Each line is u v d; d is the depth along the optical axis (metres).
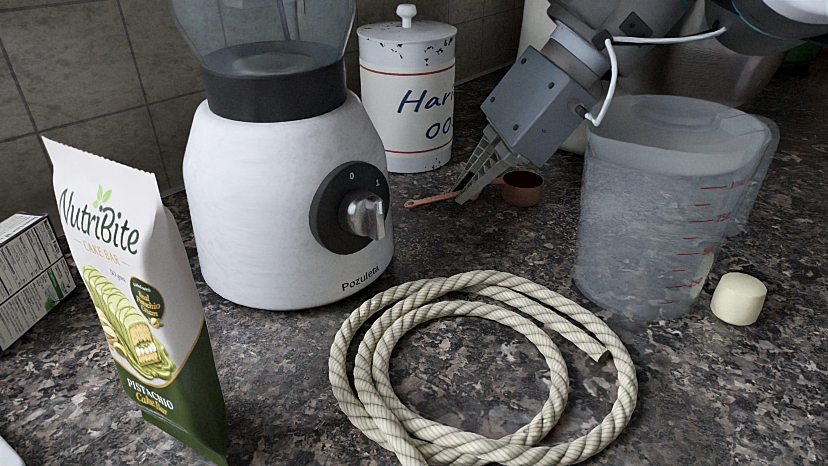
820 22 0.339
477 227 0.543
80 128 0.512
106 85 0.516
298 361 0.388
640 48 0.473
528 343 0.403
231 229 0.388
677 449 0.327
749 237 0.527
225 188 0.375
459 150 0.706
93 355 0.393
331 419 0.345
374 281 0.467
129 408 0.353
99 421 0.344
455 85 0.940
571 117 0.494
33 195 0.501
